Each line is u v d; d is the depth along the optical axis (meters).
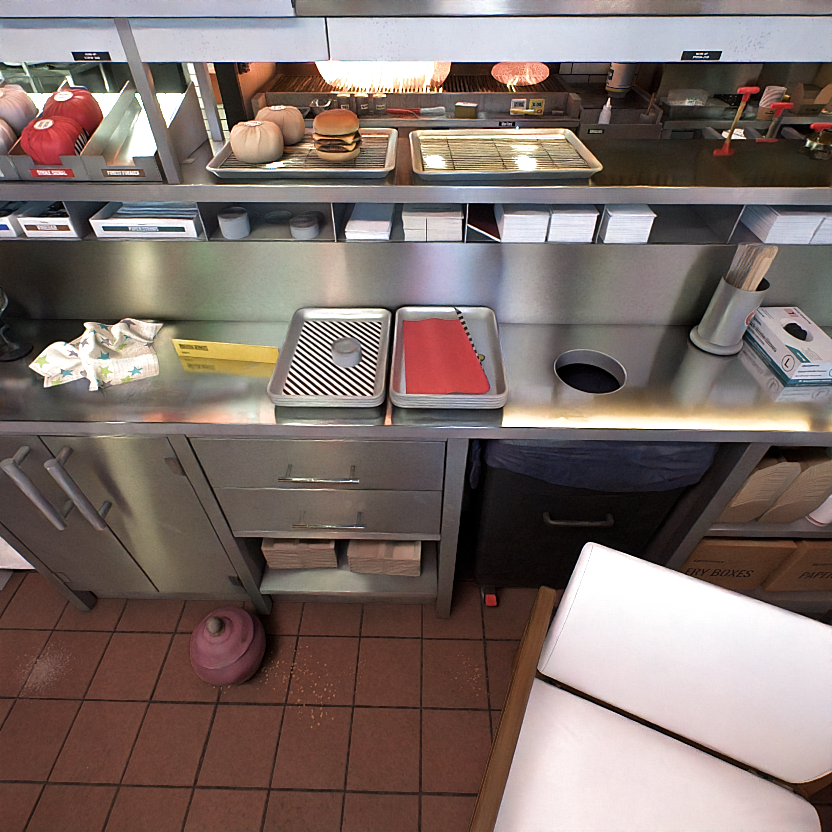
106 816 1.275
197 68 1.148
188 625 1.624
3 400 1.060
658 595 0.859
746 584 1.499
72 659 1.550
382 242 1.118
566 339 1.208
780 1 0.813
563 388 1.080
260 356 1.137
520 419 1.012
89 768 1.348
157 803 1.293
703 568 1.445
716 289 1.121
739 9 0.821
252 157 1.053
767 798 0.926
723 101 2.800
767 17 0.832
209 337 1.220
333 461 1.091
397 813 1.277
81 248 1.144
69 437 1.056
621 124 2.690
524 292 1.197
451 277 1.174
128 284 1.207
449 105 2.811
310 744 1.386
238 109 2.654
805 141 1.198
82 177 1.051
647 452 1.079
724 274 1.110
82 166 1.035
